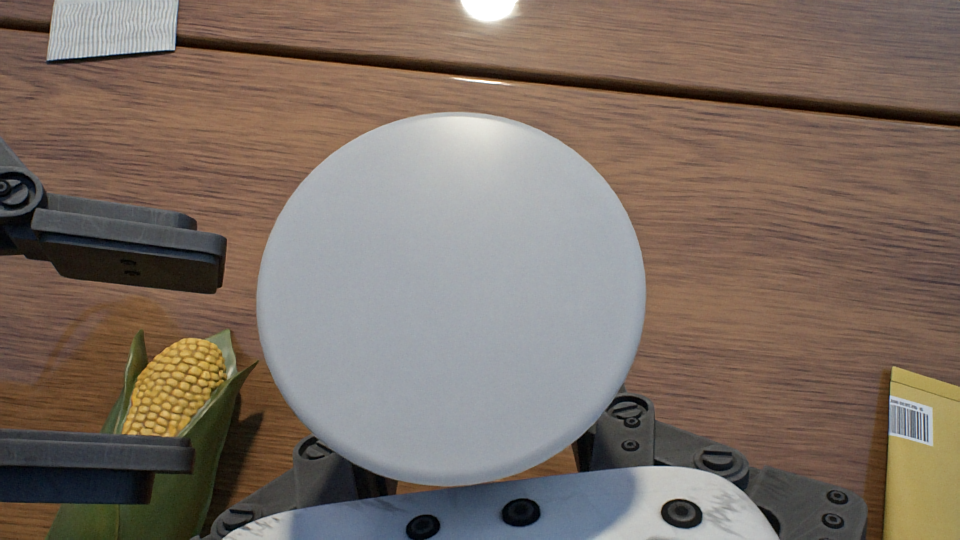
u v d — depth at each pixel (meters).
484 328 0.104
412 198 0.112
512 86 0.411
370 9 0.429
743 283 0.374
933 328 0.364
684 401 0.359
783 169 0.390
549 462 0.353
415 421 0.100
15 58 0.429
